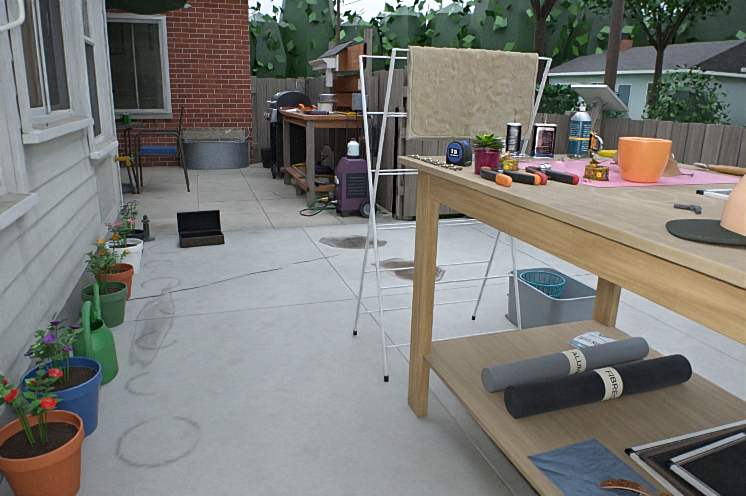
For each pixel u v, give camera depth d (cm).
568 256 97.4
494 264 341.3
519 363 152.2
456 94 178.9
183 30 710.2
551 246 102.1
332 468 151.5
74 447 130.9
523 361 153.3
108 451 154.9
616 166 153.4
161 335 231.4
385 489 143.7
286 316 255.0
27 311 177.7
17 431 136.9
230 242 377.2
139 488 140.7
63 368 168.0
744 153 334.9
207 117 751.1
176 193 552.6
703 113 676.9
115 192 386.8
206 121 752.1
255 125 780.8
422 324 167.4
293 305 268.4
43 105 228.1
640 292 81.3
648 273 79.6
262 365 208.5
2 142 168.0
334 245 375.7
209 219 381.9
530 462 120.5
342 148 604.9
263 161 751.0
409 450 160.2
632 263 82.5
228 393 188.2
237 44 737.1
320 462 153.9
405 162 158.0
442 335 238.6
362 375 203.1
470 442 164.4
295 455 156.6
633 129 424.4
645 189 115.1
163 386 191.2
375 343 229.5
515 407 136.5
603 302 195.4
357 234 406.4
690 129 373.0
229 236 392.7
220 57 734.7
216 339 229.3
